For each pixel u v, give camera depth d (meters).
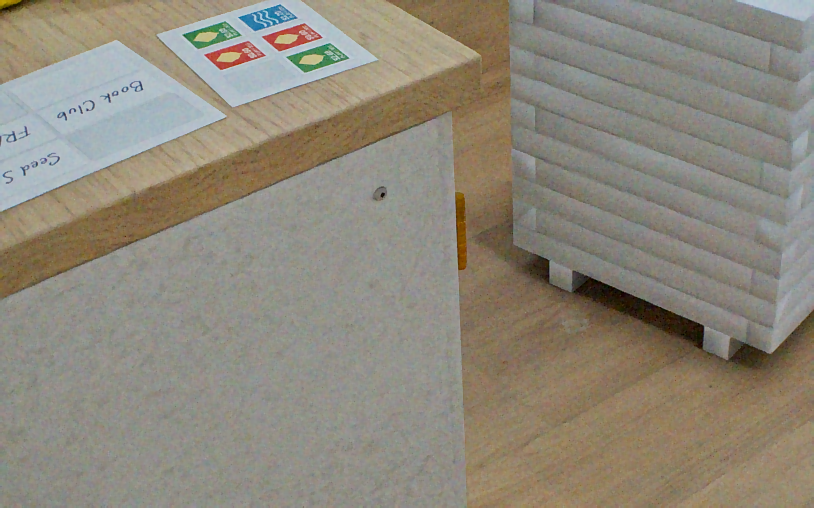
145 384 0.797
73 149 0.771
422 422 0.941
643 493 1.766
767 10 1.659
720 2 1.696
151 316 0.779
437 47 0.838
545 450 1.836
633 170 1.904
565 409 1.894
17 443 0.763
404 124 0.819
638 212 1.932
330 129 0.791
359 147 0.809
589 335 2.010
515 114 1.994
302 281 0.830
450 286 0.917
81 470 0.797
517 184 2.054
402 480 0.954
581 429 1.862
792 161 1.737
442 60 0.826
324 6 0.887
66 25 0.889
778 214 1.784
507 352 1.991
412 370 0.914
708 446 1.823
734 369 1.936
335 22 0.870
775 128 1.728
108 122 0.791
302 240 0.816
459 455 0.995
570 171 1.978
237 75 0.824
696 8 1.722
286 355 0.847
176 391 0.811
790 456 1.799
